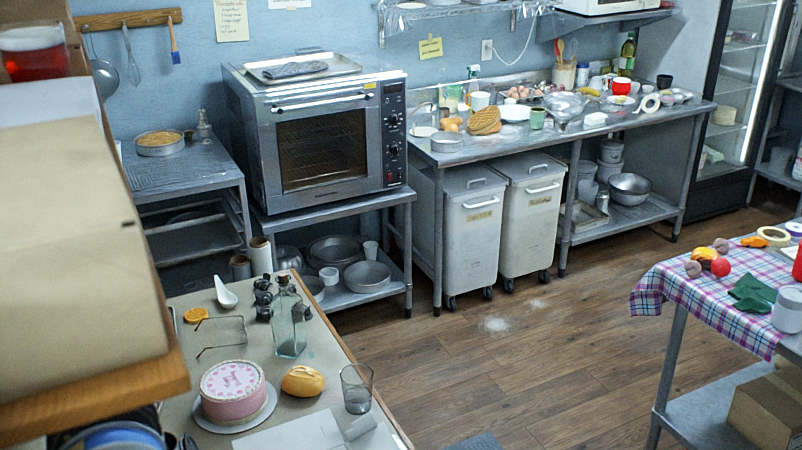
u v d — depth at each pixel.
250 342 1.863
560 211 3.958
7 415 0.467
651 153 4.331
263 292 2.036
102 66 2.874
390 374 3.089
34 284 0.453
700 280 2.108
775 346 1.858
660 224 4.359
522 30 3.845
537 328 3.387
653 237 4.207
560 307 3.547
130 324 0.499
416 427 2.794
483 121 3.259
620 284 3.737
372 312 3.523
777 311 1.866
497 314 3.497
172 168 2.780
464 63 3.763
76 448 0.584
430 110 3.620
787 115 4.697
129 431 0.607
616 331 3.359
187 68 3.100
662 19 4.013
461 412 2.869
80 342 0.486
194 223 3.037
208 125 2.989
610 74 4.012
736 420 2.373
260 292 2.083
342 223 3.843
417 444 2.712
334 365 1.773
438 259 3.313
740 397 2.335
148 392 0.496
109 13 2.851
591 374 3.076
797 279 2.099
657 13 3.683
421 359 3.182
